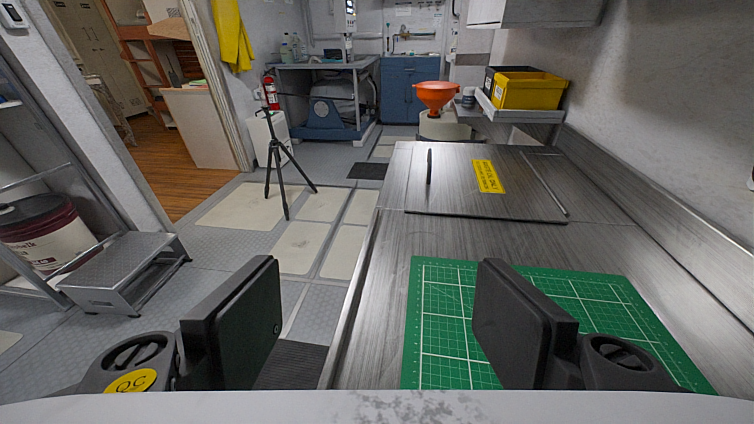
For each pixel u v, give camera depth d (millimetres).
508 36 1357
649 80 479
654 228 429
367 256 413
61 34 3435
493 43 1663
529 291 70
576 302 332
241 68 2208
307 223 1906
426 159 697
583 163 629
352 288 348
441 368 271
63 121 1237
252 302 73
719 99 363
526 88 749
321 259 1602
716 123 364
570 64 748
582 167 632
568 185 581
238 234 1823
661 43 460
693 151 392
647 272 374
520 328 68
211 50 2025
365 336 305
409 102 3539
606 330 301
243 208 2089
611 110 570
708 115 375
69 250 1392
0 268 1359
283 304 1345
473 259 402
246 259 1619
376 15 3323
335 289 1416
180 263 1604
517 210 495
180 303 1364
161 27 2026
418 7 3196
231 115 2309
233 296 67
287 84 3210
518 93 759
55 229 1326
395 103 3575
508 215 482
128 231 1612
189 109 2384
